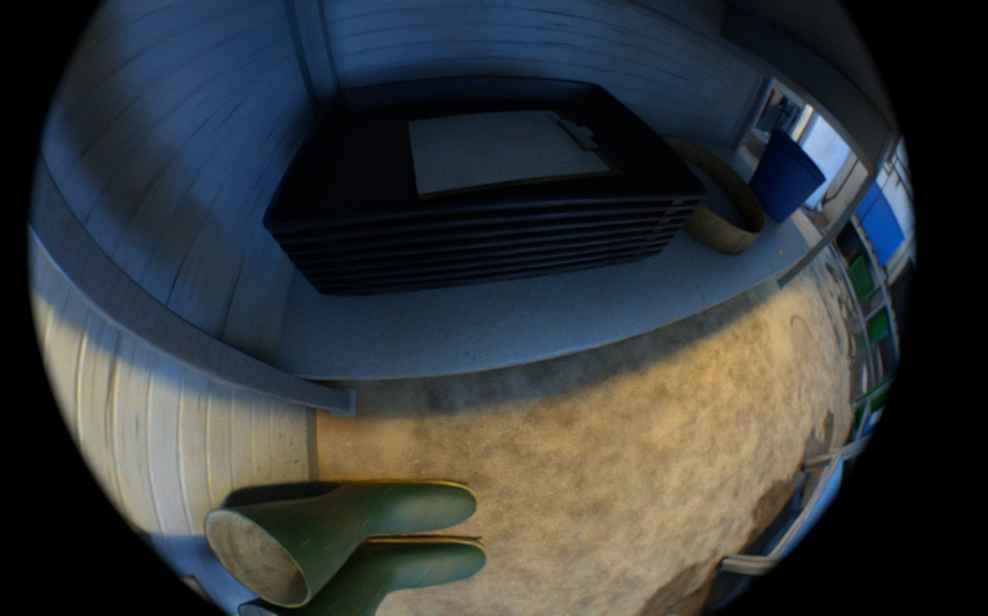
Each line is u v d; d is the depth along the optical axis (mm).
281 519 117
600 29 543
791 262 443
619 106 455
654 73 646
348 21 467
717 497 257
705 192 287
